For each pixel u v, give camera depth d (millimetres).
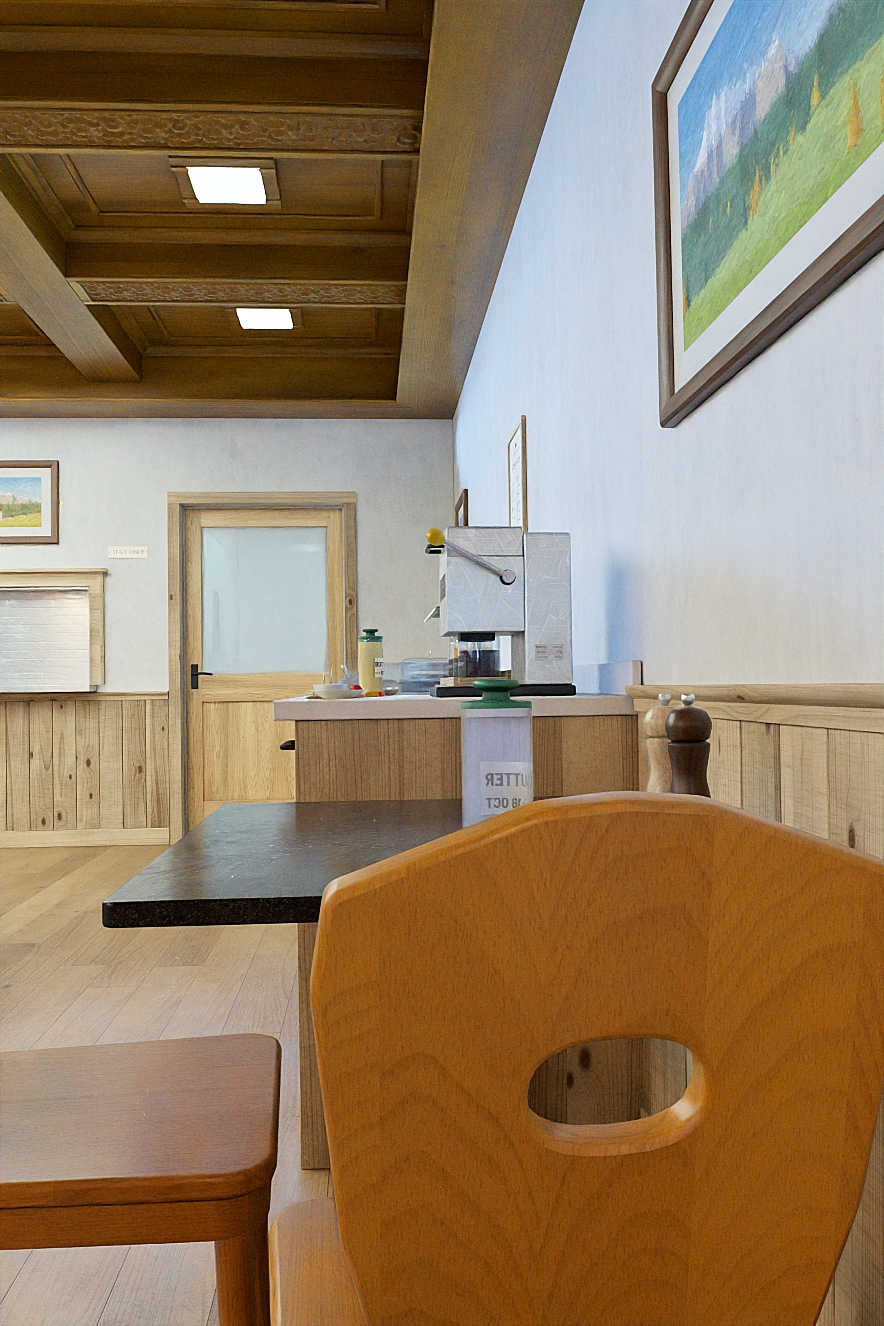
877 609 1043
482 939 493
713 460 1533
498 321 3970
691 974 511
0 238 3834
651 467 1868
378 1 2804
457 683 2318
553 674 2047
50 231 4025
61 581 5896
